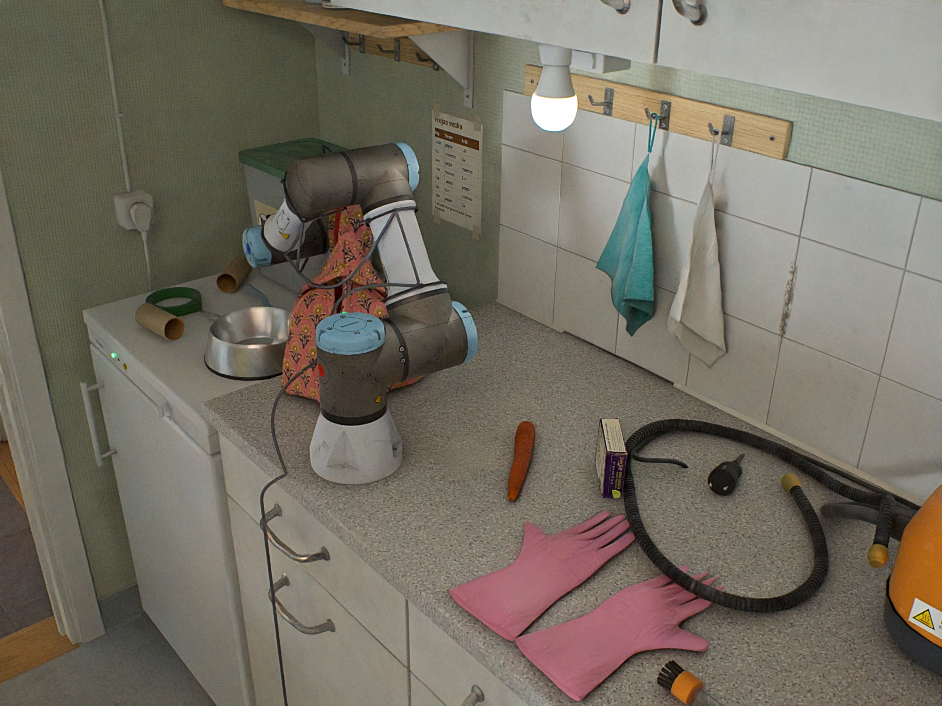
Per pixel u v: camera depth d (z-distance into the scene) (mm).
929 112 731
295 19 1611
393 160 1266
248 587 1576
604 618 1004
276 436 1344
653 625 986
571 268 1601
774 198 1254
